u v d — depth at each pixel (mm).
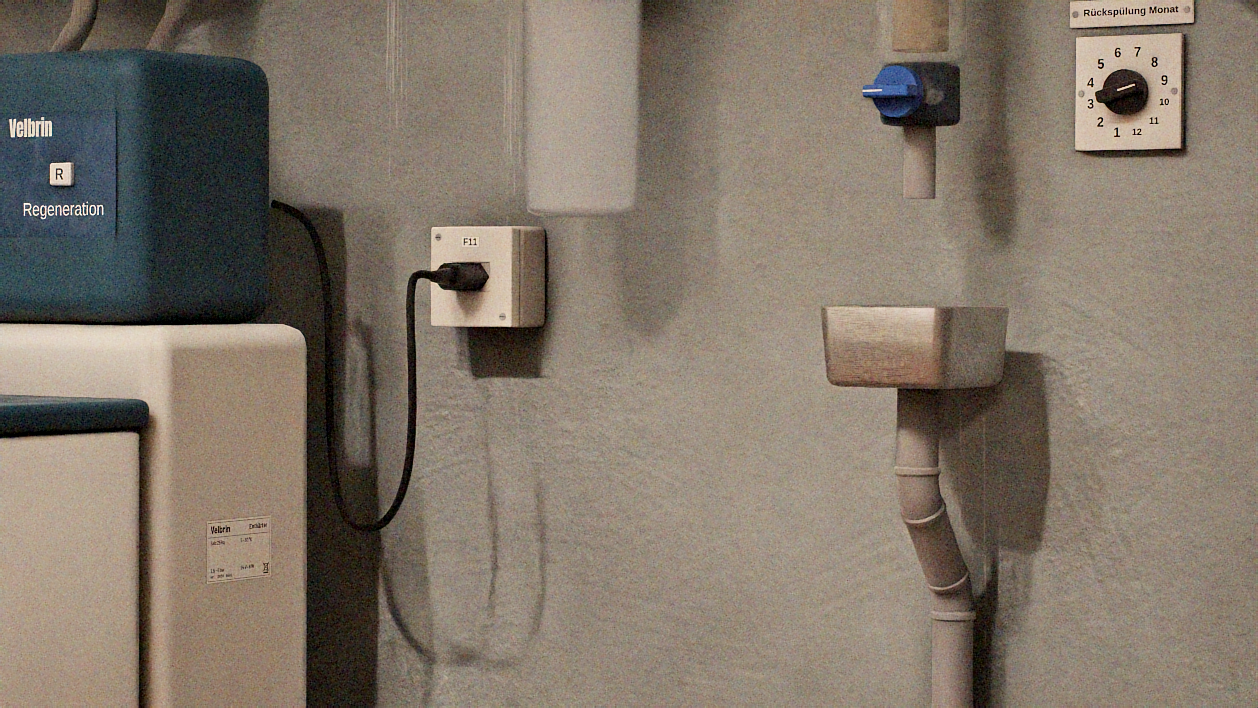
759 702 2535
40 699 2337
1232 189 2305
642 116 2582
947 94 2317
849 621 2488
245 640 2535
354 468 2753
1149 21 2335
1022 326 2400
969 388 2426
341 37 2750
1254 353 2299
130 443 2415
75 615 2367
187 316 2527
